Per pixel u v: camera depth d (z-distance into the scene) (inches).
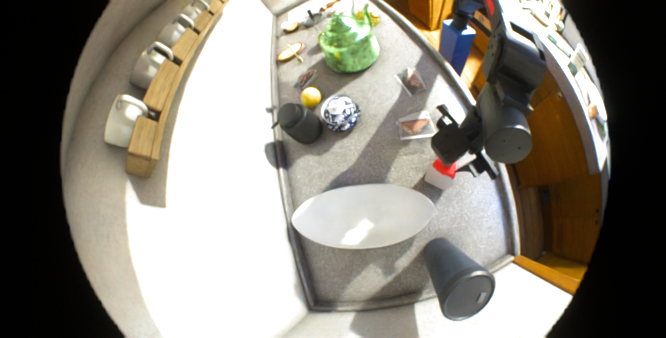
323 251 16.61
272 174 18.43
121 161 3.82
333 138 19.22
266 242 13.67
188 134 9.40
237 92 16.17
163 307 2.85
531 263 5.15
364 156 17.43
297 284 14.64
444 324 6.25
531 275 4.11
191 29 6.79
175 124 8.33
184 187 8.15
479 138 7.33
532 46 2.09
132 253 2.93
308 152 20.02
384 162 16.53
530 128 22.09
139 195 4.73
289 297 12.65
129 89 4.23
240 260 10.19
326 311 13.50
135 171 4.40
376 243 13.57
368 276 14.29
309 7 30.28
